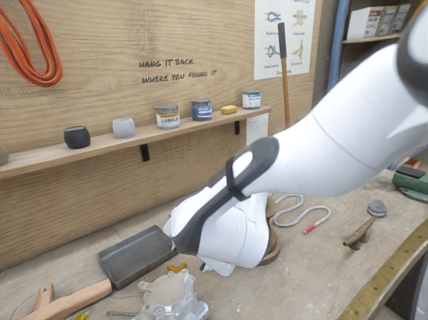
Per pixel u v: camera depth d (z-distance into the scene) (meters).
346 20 1.459
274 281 0.659
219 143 1.110
